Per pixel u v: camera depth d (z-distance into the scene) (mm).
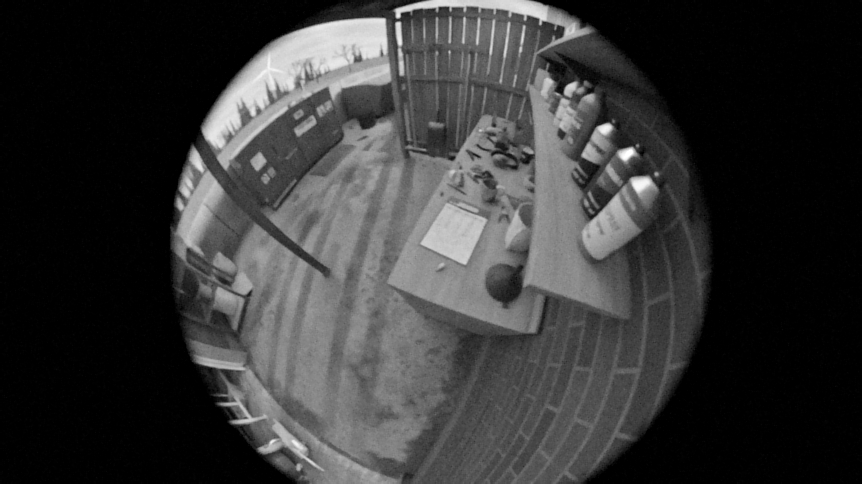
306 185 2249
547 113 552
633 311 189
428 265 730
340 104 2806
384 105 2983
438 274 714
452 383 1238
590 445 90
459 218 825
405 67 1165
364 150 2561
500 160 957
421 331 1434
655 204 97
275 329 1314
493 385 706
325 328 1394
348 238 1814
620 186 179
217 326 757
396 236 1825
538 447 202
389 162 2370
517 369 578
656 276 149
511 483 140
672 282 104
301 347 1278
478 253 755
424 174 2235
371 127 2948
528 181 896
